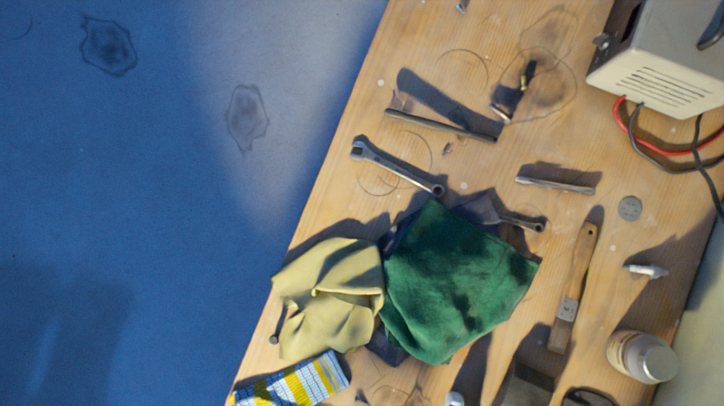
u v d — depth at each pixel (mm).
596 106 809
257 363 779
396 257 749
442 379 779
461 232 774
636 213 797
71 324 1666
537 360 782
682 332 781
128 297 1673
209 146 1707
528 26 816
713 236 796
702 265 795
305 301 771
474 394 778
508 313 774
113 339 1664
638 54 665
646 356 696
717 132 807
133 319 1668
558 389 779
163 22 1734
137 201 1694
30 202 1691
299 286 783
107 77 1720
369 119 805
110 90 1717
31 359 1658
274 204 1696
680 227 797
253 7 1740
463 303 757
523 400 741
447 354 753
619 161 803
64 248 1682
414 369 780
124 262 1680
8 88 1715
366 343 777
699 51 661
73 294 1672
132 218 1690
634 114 787
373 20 1740
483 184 799
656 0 666
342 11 1741
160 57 1726
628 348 722
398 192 797
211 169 1702
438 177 799
